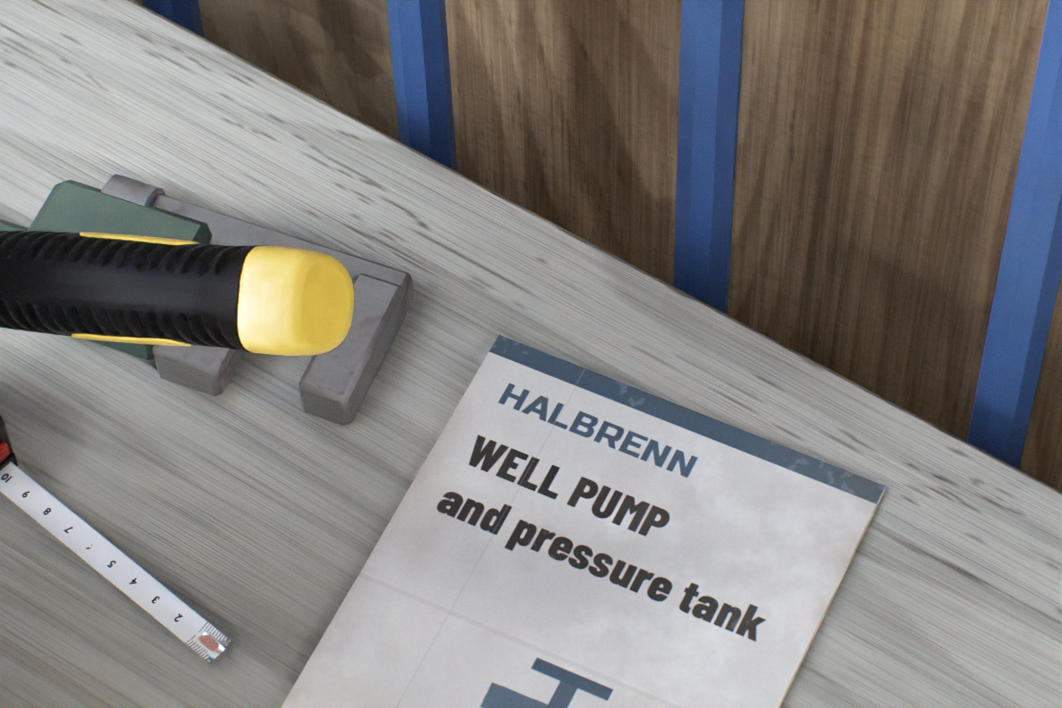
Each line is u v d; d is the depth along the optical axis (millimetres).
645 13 1106
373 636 952
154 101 1079
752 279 1198
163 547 977
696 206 1042
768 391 1005
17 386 1013
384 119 1276
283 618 961
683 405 1002
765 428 997
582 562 966
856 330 1180
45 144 1069
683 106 1004
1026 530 973
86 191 1030
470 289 1030
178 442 999
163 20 1100
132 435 1001
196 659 954
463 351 1016
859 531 969
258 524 981
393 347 1018
